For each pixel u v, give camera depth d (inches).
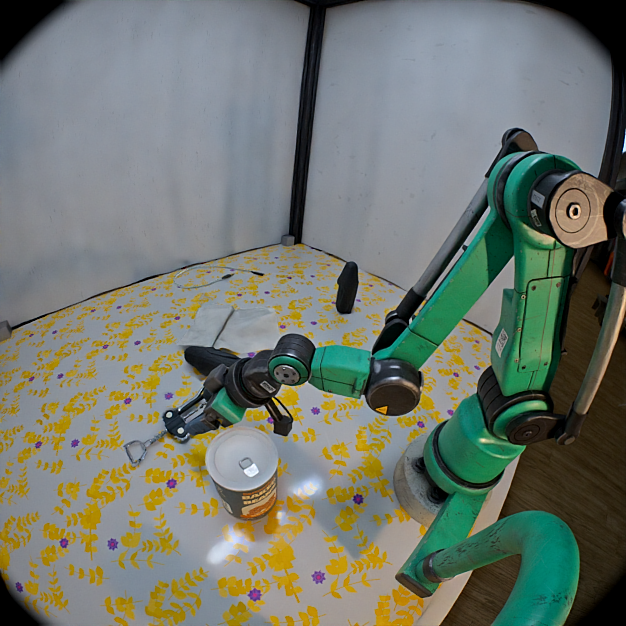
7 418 12.67
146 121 21.83
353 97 29.14
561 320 6.70
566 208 4.33
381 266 36.32
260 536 11.30
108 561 8.50
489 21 14.27
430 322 8.89
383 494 13.67
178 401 17.41
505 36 14.28
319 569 10.21
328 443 16.25
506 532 4.30
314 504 13.00
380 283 35.44
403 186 29.81
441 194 26.80
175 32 17.50
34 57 9.49
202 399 17.87
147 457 13.72
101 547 8.94
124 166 22.73
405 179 29.28
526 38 12.89
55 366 17.67
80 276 24.42
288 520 12.15
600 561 21.62
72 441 13.19
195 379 19.23
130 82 18.29
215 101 25.31
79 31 11.10
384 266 36.03
